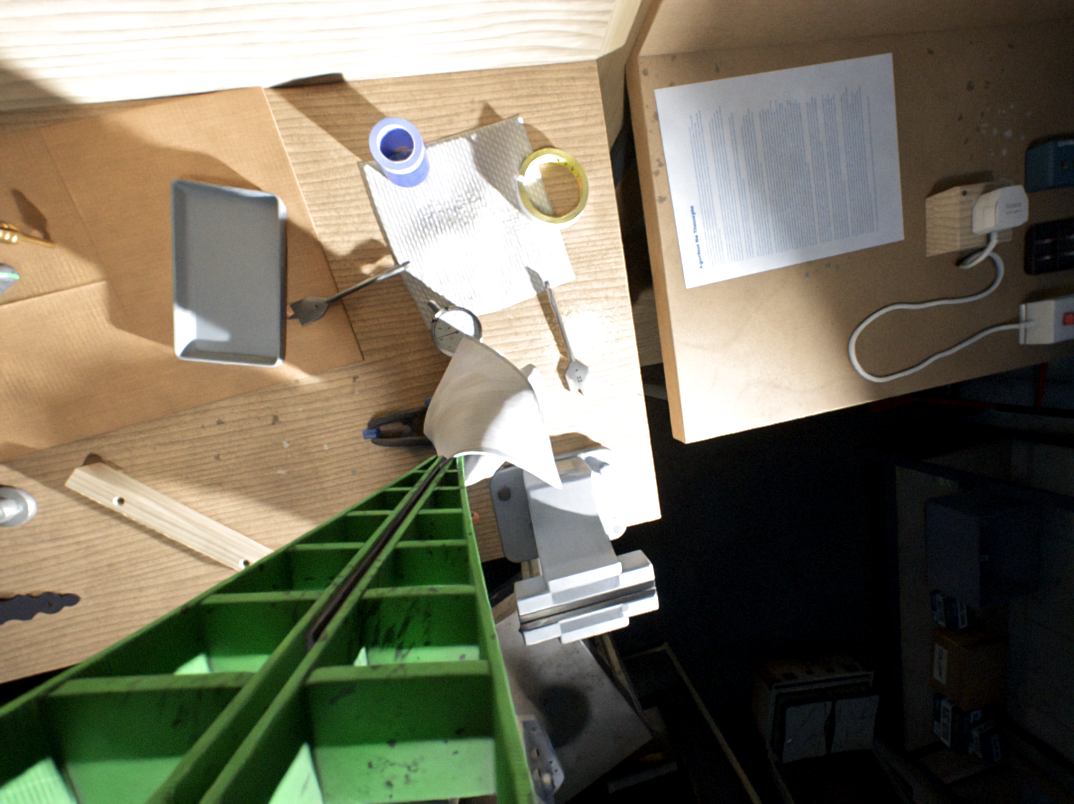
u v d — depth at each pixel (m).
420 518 0.086
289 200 0.364
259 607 0.056
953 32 0.450
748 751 1.708
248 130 0.351
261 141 0.354
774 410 0.481
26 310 0.344
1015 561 1.412
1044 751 1.551
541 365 0.427
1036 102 0.479
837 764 1.585
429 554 0.072
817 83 0.432
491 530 0.444
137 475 0.379
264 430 0.392
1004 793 1.672
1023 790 1.676
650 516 0.474
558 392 0.434
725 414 0.471
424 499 0.093
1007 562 1.437
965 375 0.519
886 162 0.458
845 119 0.443
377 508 0.097
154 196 0.347
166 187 0.348
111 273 0.350
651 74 0.404
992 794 1.660
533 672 0.592
